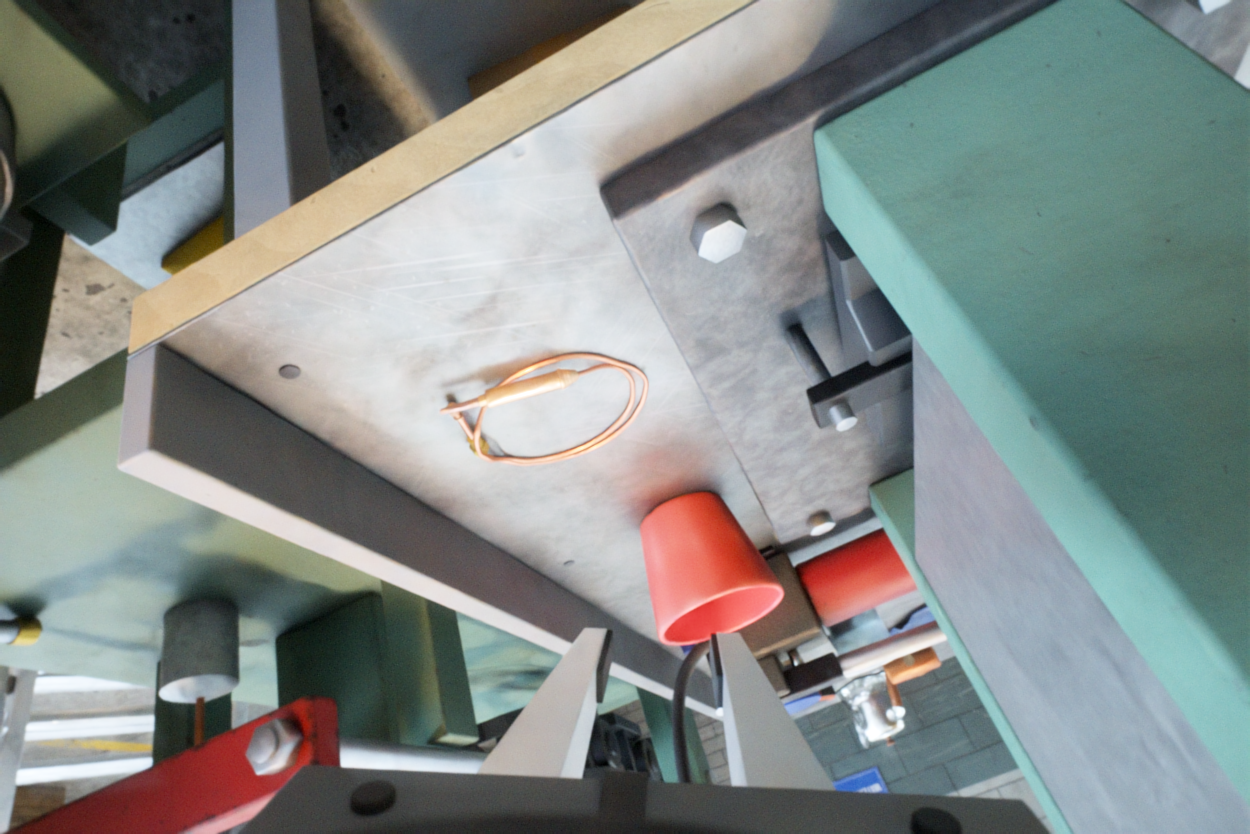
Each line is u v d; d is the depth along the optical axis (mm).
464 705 702
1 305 819
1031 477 237
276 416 375
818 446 539
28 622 659
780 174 312
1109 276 225
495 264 338
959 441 312
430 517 487
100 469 541
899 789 4118
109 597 683
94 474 544
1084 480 203
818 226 345
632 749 1328
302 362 352
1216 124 234
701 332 385
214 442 322
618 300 383
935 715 4213
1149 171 235
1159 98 245
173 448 297
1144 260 223
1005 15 281
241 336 328
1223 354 203
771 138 296
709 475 580
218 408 335
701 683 1071
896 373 365
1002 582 353
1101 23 267
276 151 413
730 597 624
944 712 4204
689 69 287
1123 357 213
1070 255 232
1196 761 226
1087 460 204
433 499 488
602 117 293
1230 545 183
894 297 291
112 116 660
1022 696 433
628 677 780
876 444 566
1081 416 210
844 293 349
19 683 1360
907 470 623
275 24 489
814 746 4367
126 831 518
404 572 431
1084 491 203
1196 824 251
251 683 943
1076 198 240
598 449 498
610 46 293
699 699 1010
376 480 442
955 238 250
